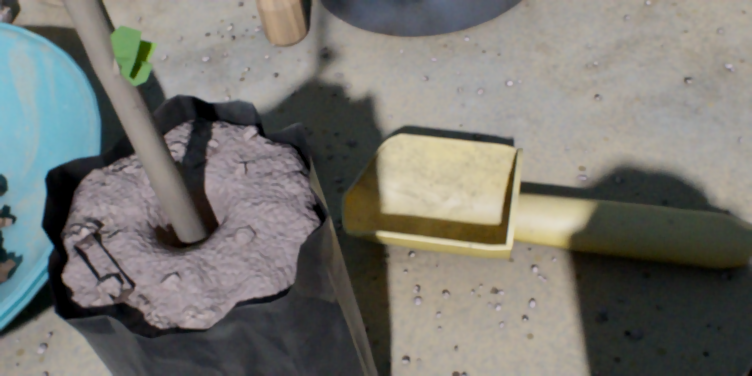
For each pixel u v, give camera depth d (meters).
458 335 0.397
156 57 0.553
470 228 0.429
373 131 0.486
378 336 0.402
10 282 0.426
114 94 0.204
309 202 0.248
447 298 0.410
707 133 0.453
